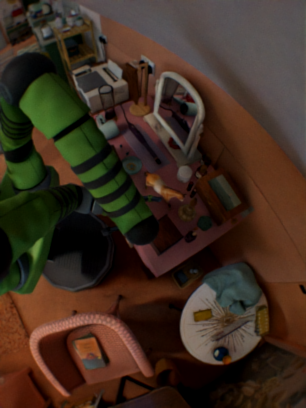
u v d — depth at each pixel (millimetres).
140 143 980
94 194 325
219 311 962
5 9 2422
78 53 1468
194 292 1004
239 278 967
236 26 98
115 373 856
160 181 770
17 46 3200
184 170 872
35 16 1849
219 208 767
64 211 374
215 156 912
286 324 929
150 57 896
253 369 997
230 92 514
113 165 311
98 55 1563
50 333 708
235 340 891
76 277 1208
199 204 872
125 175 335
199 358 855
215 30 136
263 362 1004
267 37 80
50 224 291
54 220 324
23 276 535
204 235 821
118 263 1506
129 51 1040
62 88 240
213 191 793
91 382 823
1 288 445
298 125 183
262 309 916
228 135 748
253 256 993
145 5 194
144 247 796
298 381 605
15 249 209
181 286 1420
